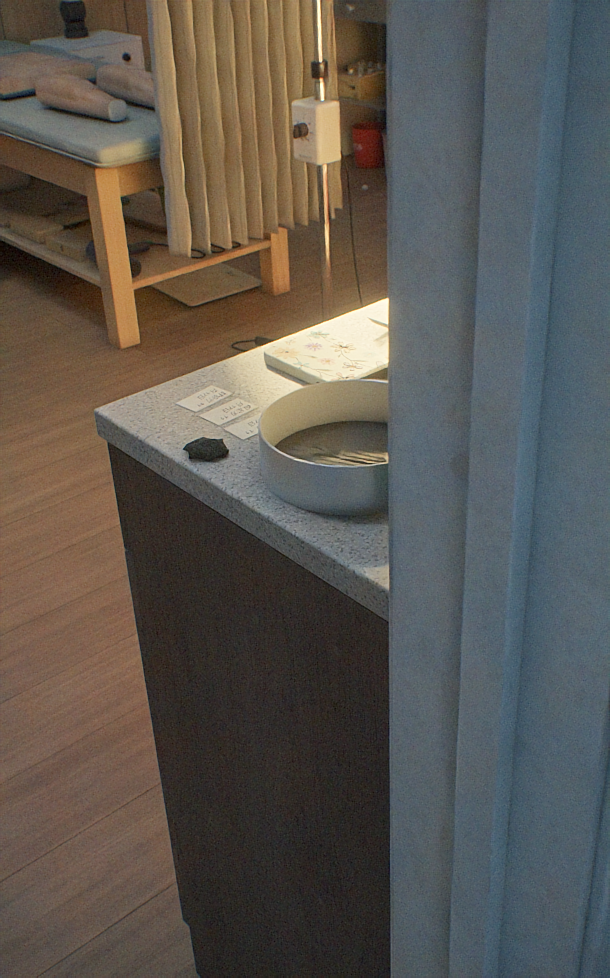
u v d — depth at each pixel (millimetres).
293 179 3171
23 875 1637
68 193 4083
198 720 1150
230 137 2961
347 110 5013
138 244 3426
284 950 1206
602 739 442
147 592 1126
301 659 925
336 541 844
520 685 469
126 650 2076
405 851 602
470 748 495
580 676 437
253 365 1129
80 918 1568
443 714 522
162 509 1024
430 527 475
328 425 1000
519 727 480
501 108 347
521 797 499
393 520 495
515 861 522
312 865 1065
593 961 513
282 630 932
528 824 503
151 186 3162
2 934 1551
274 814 1090
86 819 1724
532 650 454
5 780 1804
